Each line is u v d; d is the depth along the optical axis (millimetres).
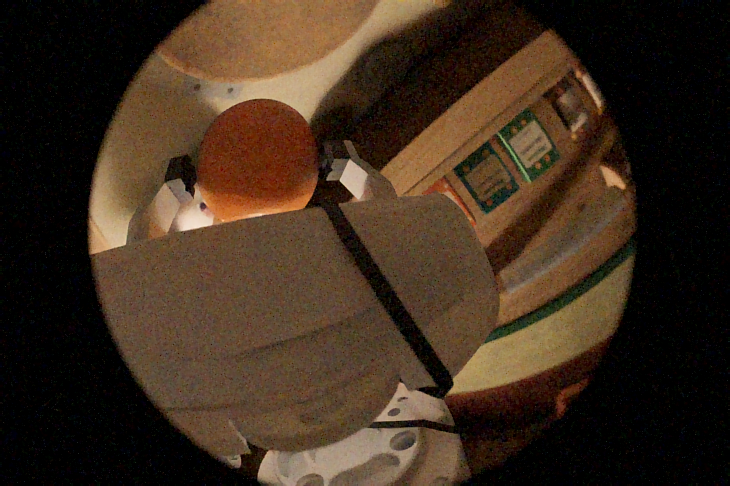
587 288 289
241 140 60
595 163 217
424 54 376
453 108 258
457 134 272
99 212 87
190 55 83
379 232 64
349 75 338
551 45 96
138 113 85
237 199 67
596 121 169
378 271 52
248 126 61
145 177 161
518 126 231
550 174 324
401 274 61
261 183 68
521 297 458
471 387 691
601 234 248
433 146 300
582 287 303
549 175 327
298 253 50
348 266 55
